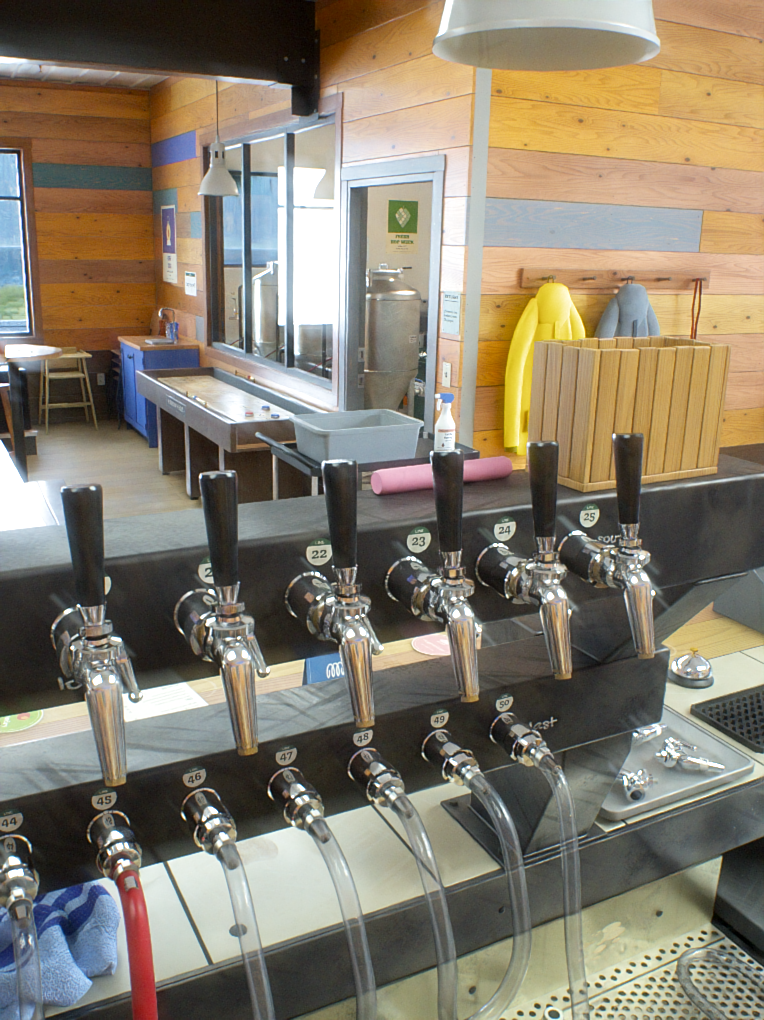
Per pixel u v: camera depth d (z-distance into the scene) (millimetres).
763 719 1551
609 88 4348
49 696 621
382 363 5997
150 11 4929
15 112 8226
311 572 685
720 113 4698
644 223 4657
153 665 650
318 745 882
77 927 1034
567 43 1221
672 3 4386
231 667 574
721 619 1995
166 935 1052
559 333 4452
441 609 658
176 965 1008
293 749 870
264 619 681
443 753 914
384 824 1269
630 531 728
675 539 860
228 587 578
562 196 4388
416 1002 1153
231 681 575
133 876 731
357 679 613
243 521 703
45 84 8276
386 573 718
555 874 1215
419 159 4469
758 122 4832
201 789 831
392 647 1825
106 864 745
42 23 4708
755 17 4639
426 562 735
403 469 789
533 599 700
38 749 834
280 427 5493
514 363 4369
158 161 8669
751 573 1933
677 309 4910
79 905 1052
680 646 1856
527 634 1128
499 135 4149
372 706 617
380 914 1097
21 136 8302
